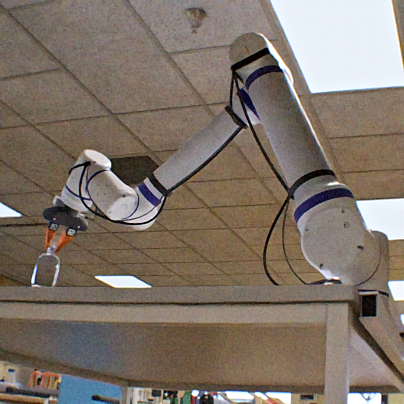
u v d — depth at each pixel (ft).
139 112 13.914
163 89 12.950
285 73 6.226
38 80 12.820
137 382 9.990
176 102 13.435
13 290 3.961
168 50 11.585
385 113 13.272
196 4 10.253
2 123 14.773
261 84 6.059
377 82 12.130
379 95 12.590
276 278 27.420
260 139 14.855
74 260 26.635
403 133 14.038
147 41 11.348
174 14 10.543
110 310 3.746
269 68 6.112
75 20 10.814
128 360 6.951
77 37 11.310
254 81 6.116
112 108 13.843
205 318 3.552
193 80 12.559
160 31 11.029
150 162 16.569
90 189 6.589
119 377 9.600
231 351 5.586
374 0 9.790
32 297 3.901
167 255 24.903
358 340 3.896
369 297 3.454
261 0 10.018
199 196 18.612
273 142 5.894
